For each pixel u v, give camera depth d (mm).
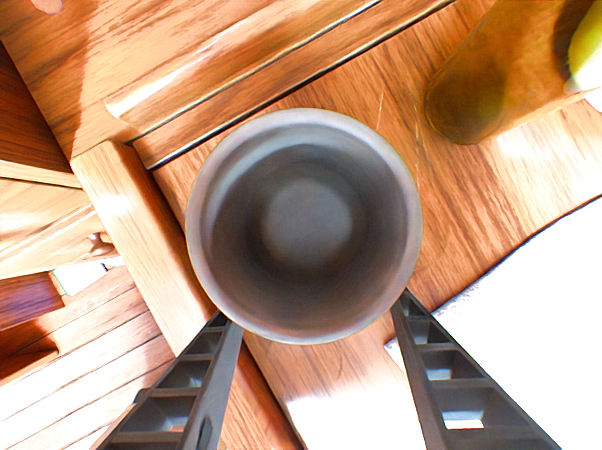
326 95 201
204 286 92
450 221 201
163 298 183
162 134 203
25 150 178
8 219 216
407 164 201
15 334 770
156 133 203
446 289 201
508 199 200
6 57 204
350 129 92
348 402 204
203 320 182
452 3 199
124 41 203
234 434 183
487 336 197
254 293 117
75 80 204
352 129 91
